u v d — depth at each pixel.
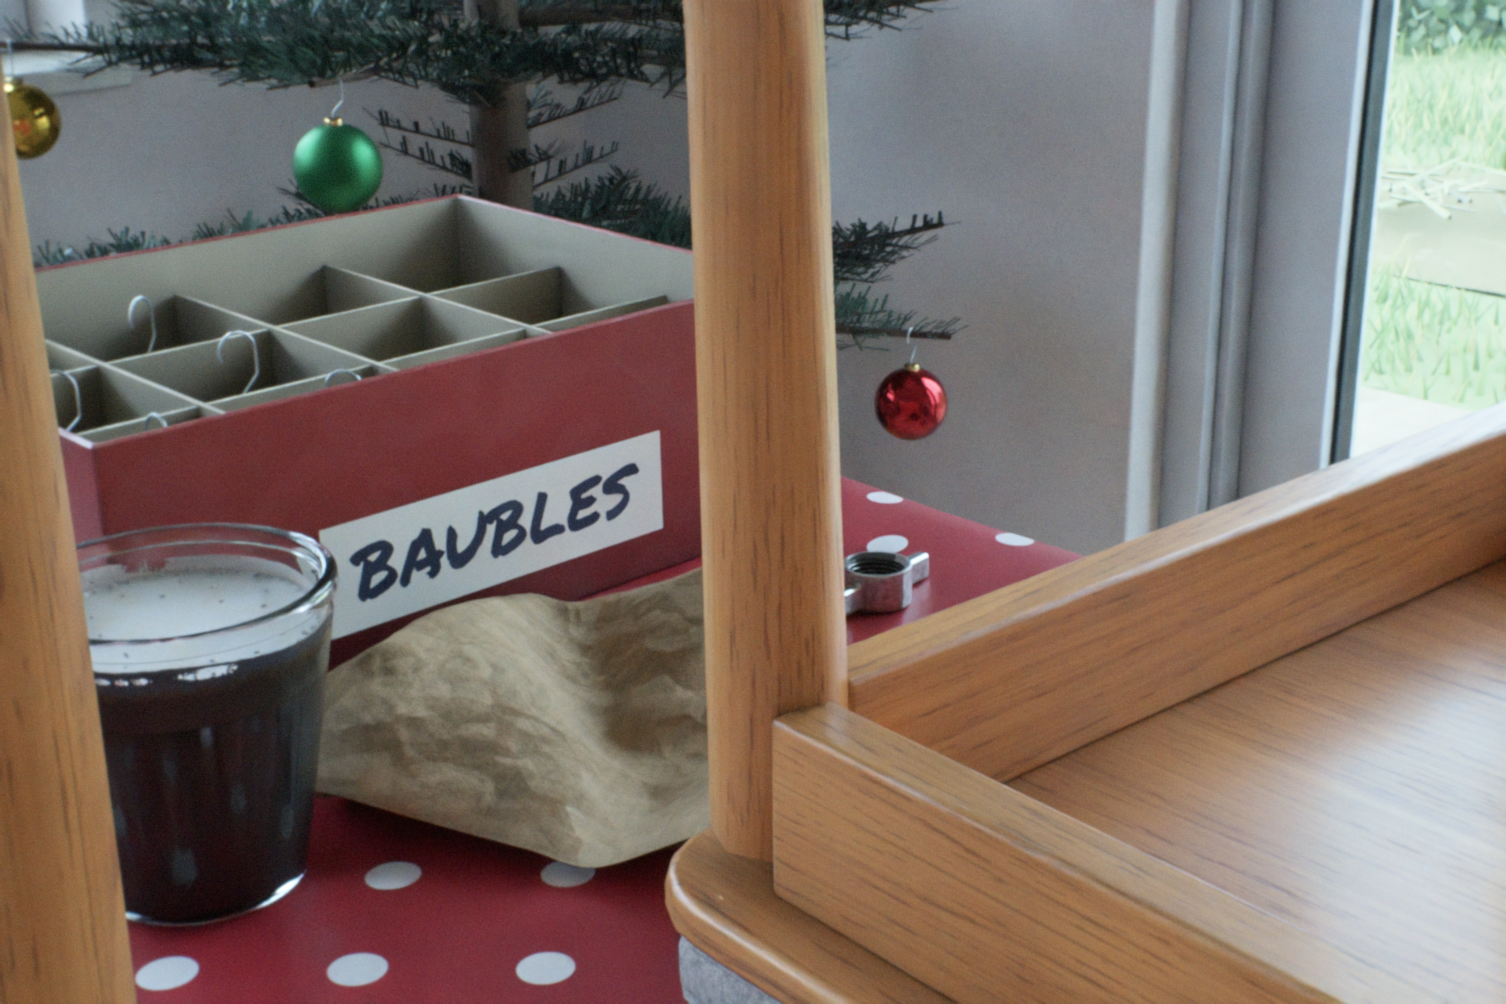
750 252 0.464
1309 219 1.940
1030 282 2.066
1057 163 2.005
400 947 0.576
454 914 0.591
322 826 0.639
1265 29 1.909
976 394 2.155
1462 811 0.553
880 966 0.487
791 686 0.501
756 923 0.505
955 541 0.838
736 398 0.478
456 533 0.750
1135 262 1.968
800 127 0.458
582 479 0.785
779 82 0.453
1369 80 1.882
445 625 0.682
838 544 0.501
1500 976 0.482
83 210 2.098
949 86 2.078
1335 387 1.982
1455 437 0.685
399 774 0.628
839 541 0.502
